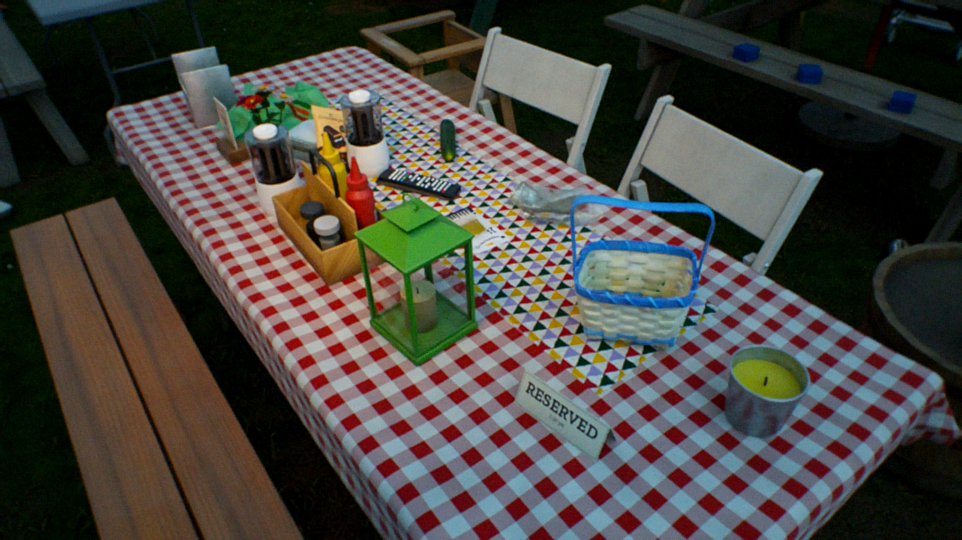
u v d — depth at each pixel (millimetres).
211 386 1409
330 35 4354
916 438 1105
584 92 1851
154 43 4323
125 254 1781
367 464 904
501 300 1159
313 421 1082
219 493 1208
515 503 854
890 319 1560
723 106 3404
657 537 813
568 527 826
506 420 958
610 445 920
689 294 968
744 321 1104
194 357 1477
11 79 2747
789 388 905
